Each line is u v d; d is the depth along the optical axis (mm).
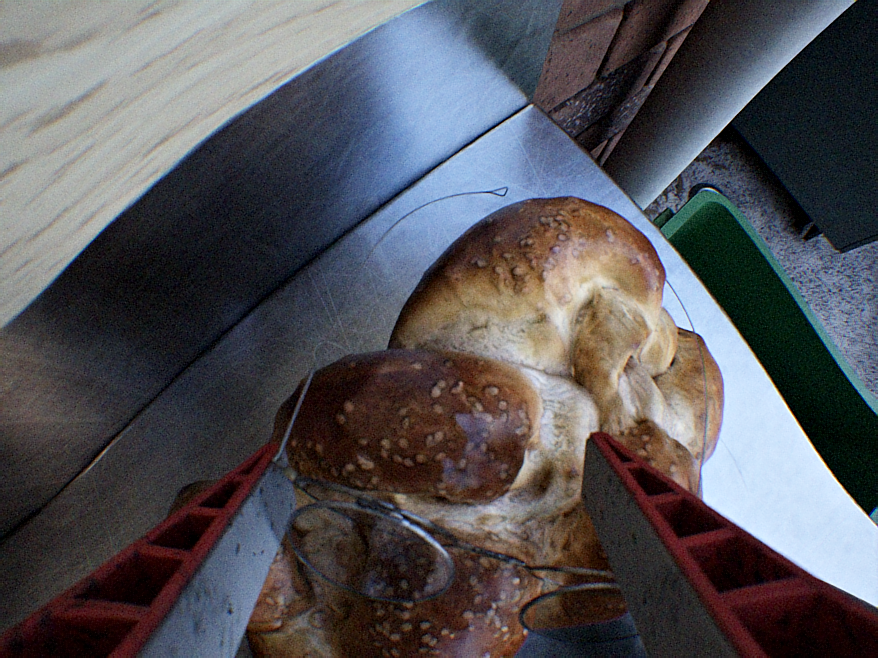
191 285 142
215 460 177
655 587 63
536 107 209
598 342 139
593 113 351
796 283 1152
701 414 142
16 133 55
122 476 174
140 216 99
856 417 494
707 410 143
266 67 83
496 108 193
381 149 160
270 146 116
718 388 151
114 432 176
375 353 129
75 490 171
